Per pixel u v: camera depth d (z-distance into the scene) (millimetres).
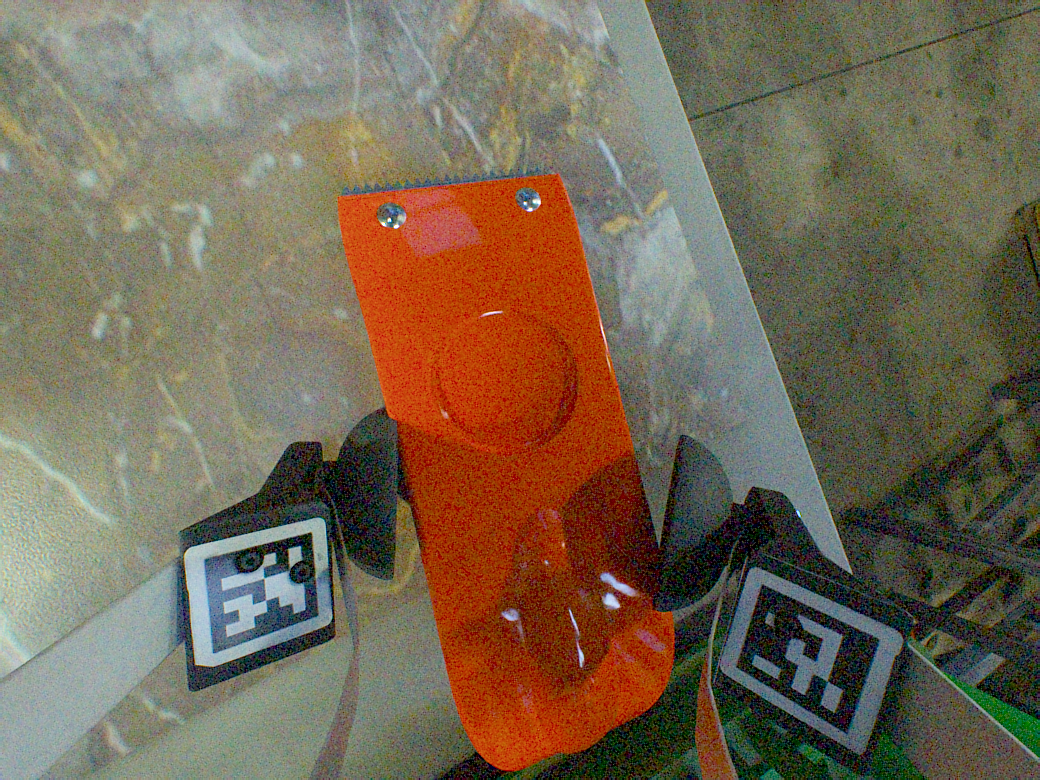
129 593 51
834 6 1119
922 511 1173
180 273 110
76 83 105
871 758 55
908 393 1165
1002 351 1257
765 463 155
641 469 141
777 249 1065
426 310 95
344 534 85
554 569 90
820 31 1107
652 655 102
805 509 159
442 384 96
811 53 1099
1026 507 1274
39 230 103
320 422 117
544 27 135
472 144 129
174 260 110
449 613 90
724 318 152
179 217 110
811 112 1096
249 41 114
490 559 92
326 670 119
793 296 1076
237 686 112
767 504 83
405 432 91
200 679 58
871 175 1143
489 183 104
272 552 63
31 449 102
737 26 1044
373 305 93
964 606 1207
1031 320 1289
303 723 117
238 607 61
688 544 79
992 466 1241
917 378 1174
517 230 103
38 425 102
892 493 1147
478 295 98
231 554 60
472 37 129
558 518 95
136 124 108
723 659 67
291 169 116
